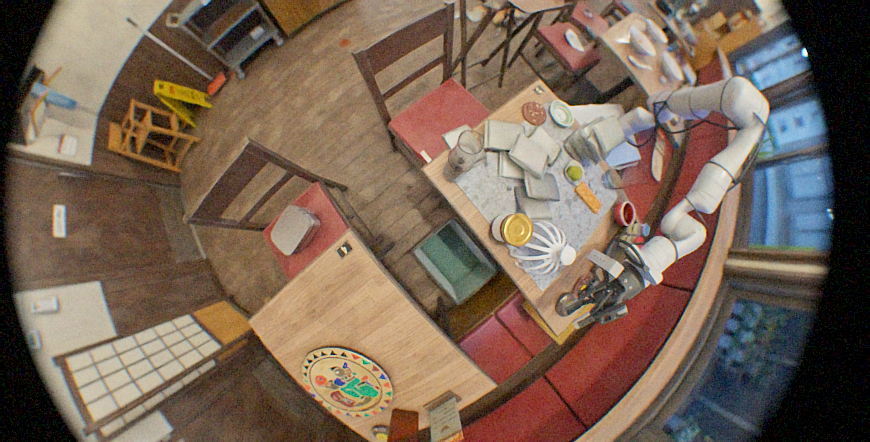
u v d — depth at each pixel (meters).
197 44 0.894
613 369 0.410
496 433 0.498
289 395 0.975
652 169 0.772
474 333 0.733
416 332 0.479
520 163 0.450
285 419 0.786
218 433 0.388
